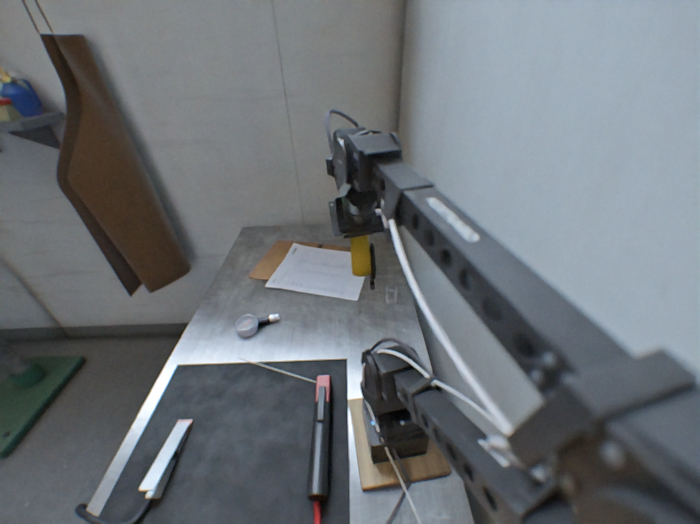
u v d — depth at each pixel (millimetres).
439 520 444
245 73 977
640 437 98
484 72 401
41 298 1564
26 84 925
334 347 711
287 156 1142
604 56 215
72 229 1317
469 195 468
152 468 487
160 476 476
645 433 97
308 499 468
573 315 152
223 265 1002
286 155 1140
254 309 825
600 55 218
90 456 1229
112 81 983
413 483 484
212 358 697
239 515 454
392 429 445
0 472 1189
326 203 1263
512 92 336
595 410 105
